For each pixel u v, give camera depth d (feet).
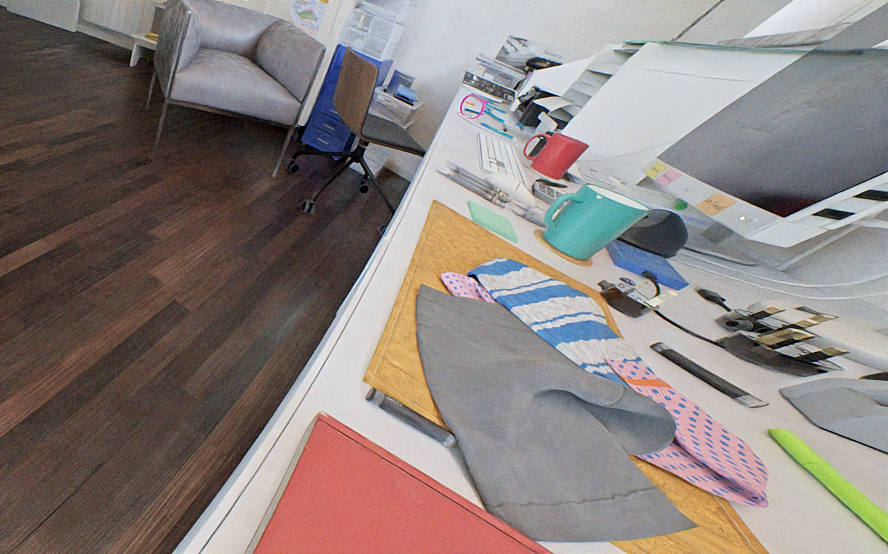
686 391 1.290
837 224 1.969
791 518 0.975
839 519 1.008
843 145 2.103
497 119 4.901
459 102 5.085
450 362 1.082
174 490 3.277
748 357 1.505
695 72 3.339
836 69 2.497
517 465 0.871
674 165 2.939
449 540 0.679
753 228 2.103
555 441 0.943
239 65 6.988
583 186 1.898
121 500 3.138
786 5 4.576
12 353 3.925
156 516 3.094
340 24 7.704
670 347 1.496
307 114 8.937
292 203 7.210
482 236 1.852
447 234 1.760
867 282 2.313
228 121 9.492
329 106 8.711
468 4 7.393
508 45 7.268
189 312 4.787
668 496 0.920
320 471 0.751
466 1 7.392
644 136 3.602
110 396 3.811
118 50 12.312
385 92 8.112
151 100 9.483
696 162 2.771
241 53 7.904
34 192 5.890
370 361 1.088
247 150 8.468
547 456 0.913
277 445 0.854
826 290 2.310
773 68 3.201
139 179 6.703
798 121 2.396
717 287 2.088
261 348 4.600
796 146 2.279
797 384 1.368
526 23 7.014
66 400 3.690
